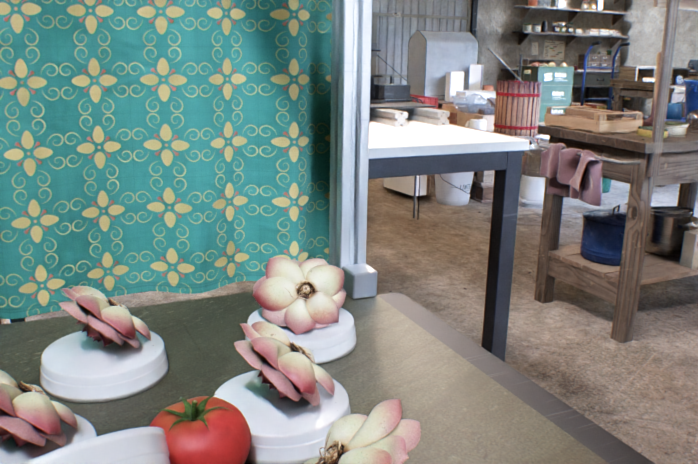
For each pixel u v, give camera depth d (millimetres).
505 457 412
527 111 4676
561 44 9118
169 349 553
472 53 6623
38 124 582
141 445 297
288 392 398
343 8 624
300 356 416
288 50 650
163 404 467
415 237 3837
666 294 2983
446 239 3807
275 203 692
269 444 398
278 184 686
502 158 1654
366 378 510
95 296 482
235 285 3020
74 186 617
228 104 659
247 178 690
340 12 631
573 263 2669
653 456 1768
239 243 705
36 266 609
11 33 556
